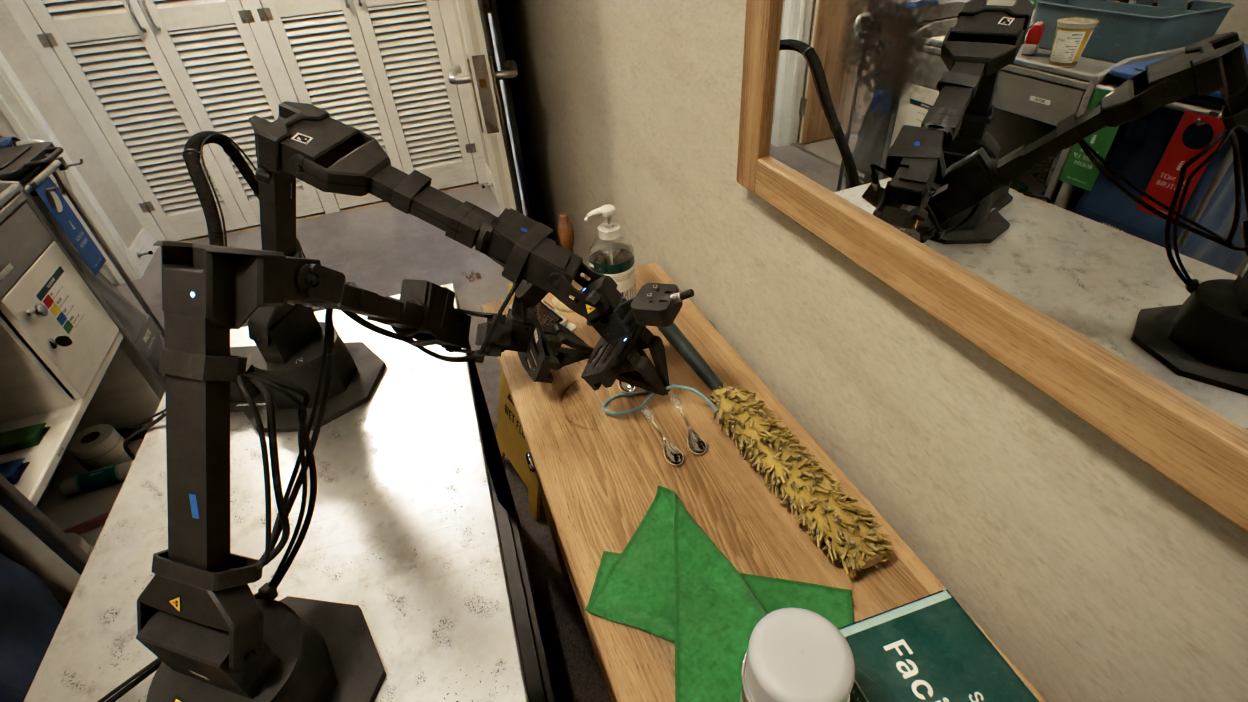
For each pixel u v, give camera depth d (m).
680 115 0.909
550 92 1.633
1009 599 0.539
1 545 1.154
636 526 0.667
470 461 0.796
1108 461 0.416
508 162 1.601
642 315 0.669
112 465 1.575
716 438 0.764
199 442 0.448
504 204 1.599
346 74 3.080
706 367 0.823
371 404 0.900
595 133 1.344
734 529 0.655
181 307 0.437
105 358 1.507
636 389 0.848
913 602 0.504
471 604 0.634
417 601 0.641
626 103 1.111
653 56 0.944
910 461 0.617
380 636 0.613
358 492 0.766
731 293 0.908
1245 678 0.370
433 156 3.470
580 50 1.286
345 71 3.078
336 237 3.174
